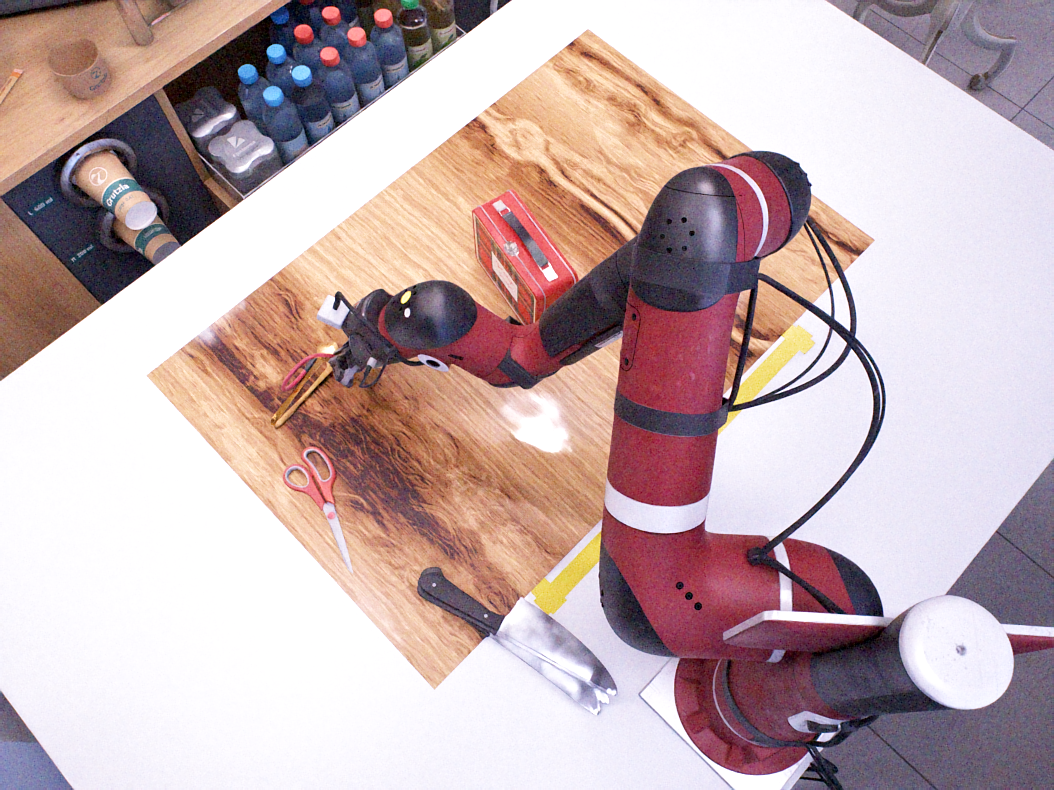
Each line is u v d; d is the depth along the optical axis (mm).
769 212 763
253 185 1609
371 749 1165
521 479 1310
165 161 1579
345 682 1198
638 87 1603
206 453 1326
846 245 1473
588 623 1230
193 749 1164
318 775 1152
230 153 1581
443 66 1622
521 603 1219
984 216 1498
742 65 1626
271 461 1320
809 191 838
